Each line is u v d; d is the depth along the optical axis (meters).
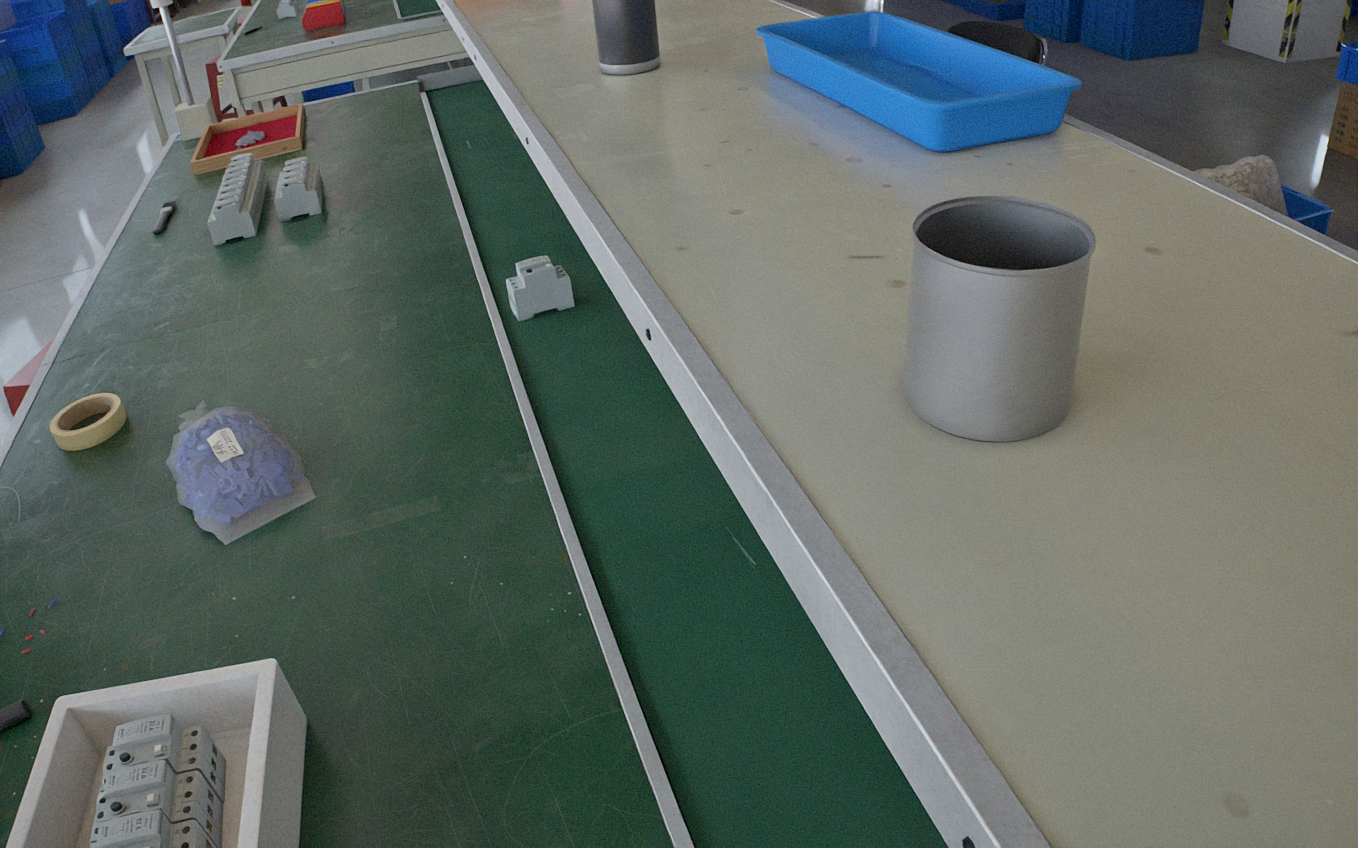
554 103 0.921
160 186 1.973
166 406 1.157
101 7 7.332
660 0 1.357
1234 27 5.040
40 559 0.913
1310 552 0.330
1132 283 0.519
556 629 0.791
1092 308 0.498
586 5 1.377
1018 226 0.427
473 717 0.717
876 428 0.425
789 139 0.767
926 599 0.335
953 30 2.480
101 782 0.657
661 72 0.987
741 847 0.606
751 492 0.415
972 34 2.457
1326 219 1.810
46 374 1.267
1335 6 4.679
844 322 0.507
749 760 0.665
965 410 0.404
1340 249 0.534
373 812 0.647
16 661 0.788
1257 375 0.432
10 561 0.913
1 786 0.670
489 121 2.078
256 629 0.812
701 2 1.316
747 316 0.521
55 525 0.961
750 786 0.647
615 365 1.143
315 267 1.482
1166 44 4.903
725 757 0.670
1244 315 0.480
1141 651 0.303
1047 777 0.267
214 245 1.620
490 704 0.727
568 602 0.817
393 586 0.849
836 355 0.480
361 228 1.604
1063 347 0.387
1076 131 0.743
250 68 3.228
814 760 0.660
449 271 1.415
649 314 0.532
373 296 1.368
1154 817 0.251
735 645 0.760
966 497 0.379
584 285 1.332
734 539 0.867
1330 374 0.426
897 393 0.446
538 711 0.718
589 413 1.061
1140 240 0.565
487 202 1.646
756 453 0.415
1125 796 0.258
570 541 0.875
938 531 0.364
